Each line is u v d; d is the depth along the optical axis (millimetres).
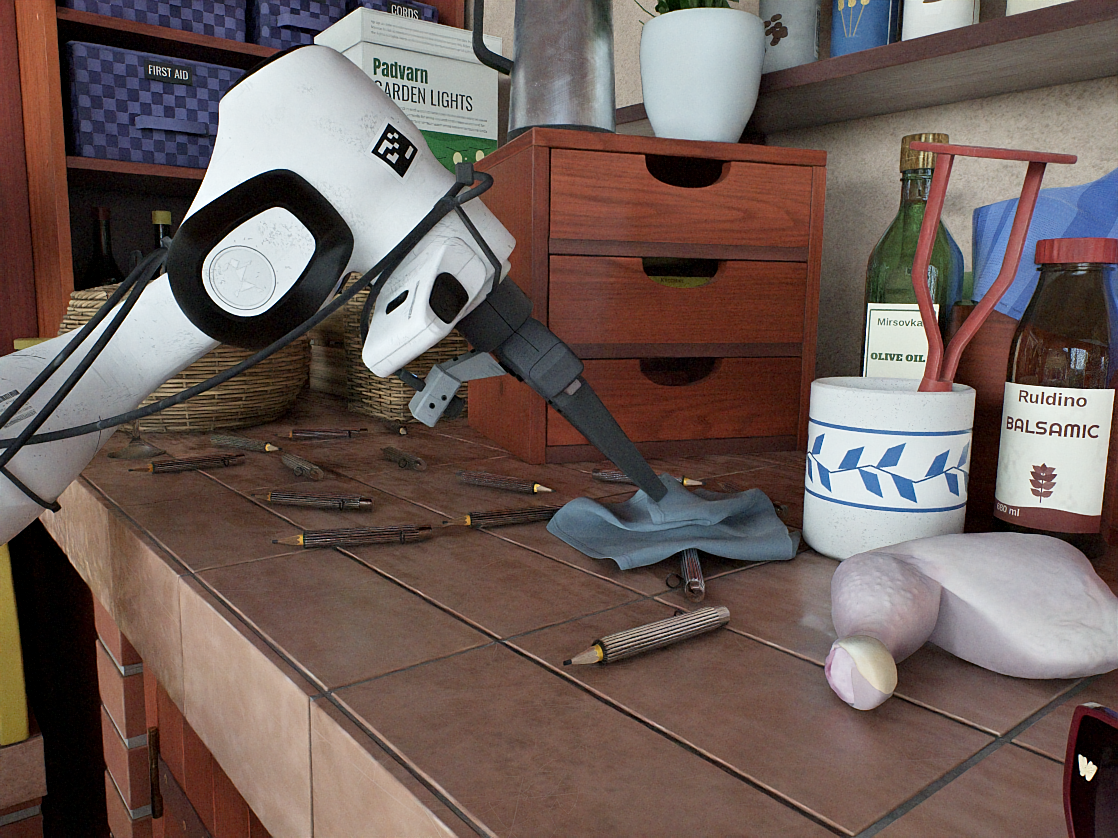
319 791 364
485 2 1668
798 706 364
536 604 479
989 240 657
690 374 1179
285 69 471
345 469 837
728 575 534
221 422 1047
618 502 720
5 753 919
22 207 1490
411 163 500
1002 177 940
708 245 901
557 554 573
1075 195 636
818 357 1142
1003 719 355
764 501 672
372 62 1285
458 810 290
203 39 1403
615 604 482
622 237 868
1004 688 383
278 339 514
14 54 1456
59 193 1299
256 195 476
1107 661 378
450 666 398
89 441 573
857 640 359
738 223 908
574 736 337
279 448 905
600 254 864
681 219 886
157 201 1654
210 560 549
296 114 475
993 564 412
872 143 1057
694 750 330
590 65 877
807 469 591
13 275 1494
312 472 781
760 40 877
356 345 1194
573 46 870
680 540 550
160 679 579
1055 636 379
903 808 294
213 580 511
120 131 1359
